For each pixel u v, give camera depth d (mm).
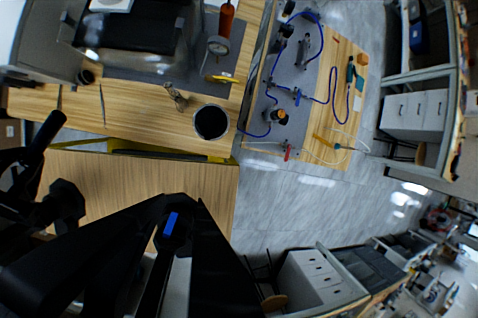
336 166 572
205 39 403
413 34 997
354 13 1188
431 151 1148
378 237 2154
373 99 1464
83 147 1046
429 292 1071
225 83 433
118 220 51
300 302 1145
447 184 928
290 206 1533
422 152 1068
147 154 941
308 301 1062
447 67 669
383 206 1949
